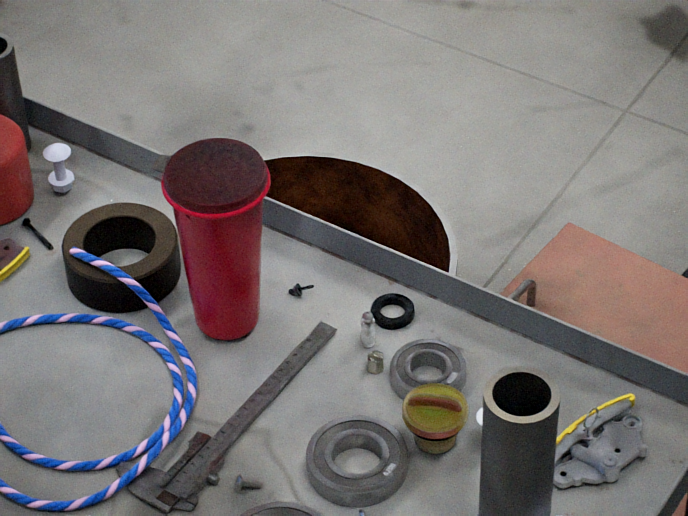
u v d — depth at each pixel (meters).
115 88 3.203
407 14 3.324
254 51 3.263
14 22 3.334
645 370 1.605
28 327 1.683
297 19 3.322
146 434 1.594
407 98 3.168
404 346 1.635
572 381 1.624
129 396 1.624
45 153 1.771
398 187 2.372
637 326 2.142
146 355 1.656
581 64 3.218
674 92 3.162
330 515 1.531
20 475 1.567
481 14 3.319
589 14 3.312
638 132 3.095
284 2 3.356
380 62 3.235
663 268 2.204
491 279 2.874
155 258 1.682
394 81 3.199
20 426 1.604
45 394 1.628
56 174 1.788
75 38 3.299
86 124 1.822
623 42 3.257
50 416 1.611
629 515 1.524
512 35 3.277
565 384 1.622
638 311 2.158
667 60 3.224
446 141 3.091
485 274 2.879
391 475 1.535
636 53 3.235
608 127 3.105
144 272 1.670
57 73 3.234
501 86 3.183
